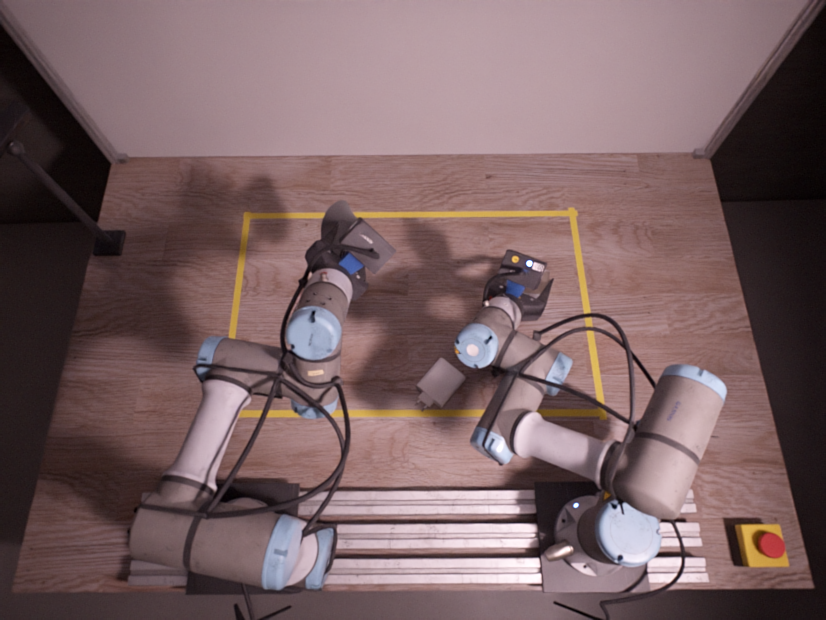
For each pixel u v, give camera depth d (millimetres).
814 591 1663
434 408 1137
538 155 1366
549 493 1030
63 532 1054
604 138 1318
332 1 985
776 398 1879
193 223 1302
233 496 1032
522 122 1267
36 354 1953
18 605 1663
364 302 1225
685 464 635
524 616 1644
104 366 1175
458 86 1168
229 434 702
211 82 1154
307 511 1027
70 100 1171
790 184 2069
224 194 1331
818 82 1608
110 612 1654
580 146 1344
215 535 603
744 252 2083
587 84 1165
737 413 1130
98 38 1054
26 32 1038
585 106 1223
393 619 1643
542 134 1304
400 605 1656
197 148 1343
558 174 1346
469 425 1124
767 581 1016
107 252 1261
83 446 1113
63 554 1040
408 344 1188
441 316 1212
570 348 1183
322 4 991
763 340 1955
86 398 1150
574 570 983
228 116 1245
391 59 1103
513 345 824
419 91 1180
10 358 1948
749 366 1166
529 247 1273
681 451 639
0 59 1446
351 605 1657
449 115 1246
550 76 1144
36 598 1669
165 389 1155
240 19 1018
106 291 1239
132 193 1333
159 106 1216
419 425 1125
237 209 1315
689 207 1309
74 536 1052
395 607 1654
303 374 713
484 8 1000
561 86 1169
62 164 1835
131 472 1094
